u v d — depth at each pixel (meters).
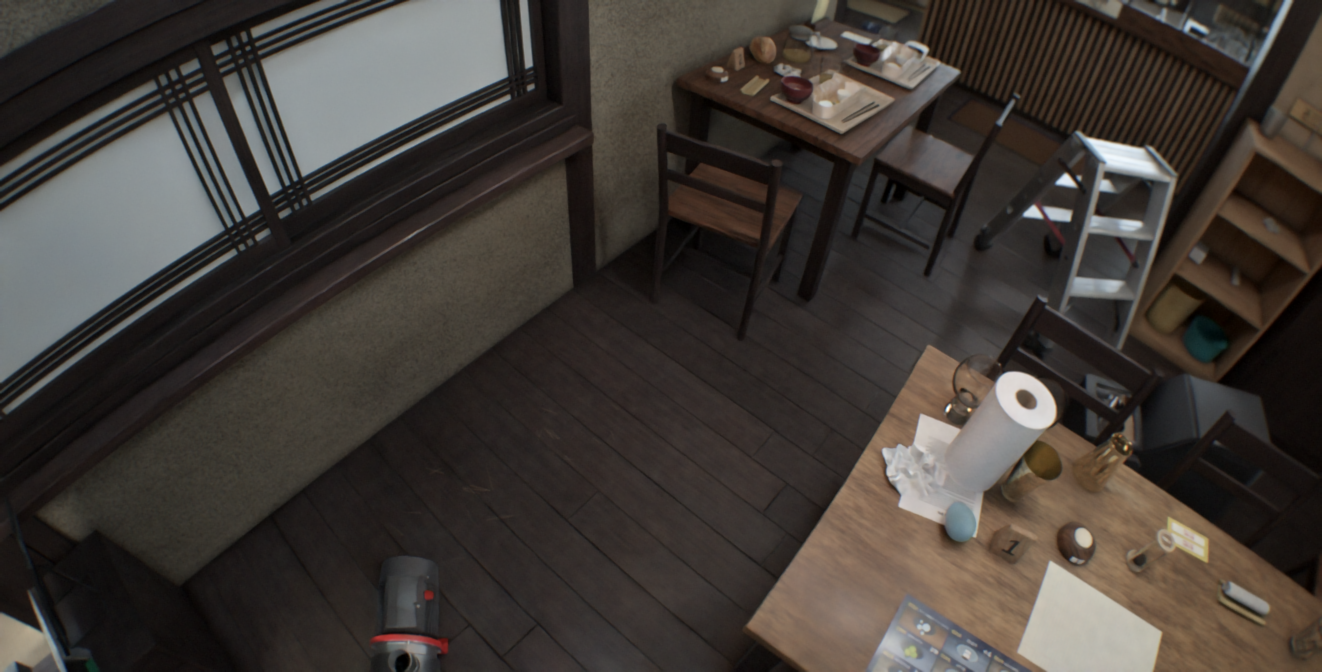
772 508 1.755
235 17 0.950
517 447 1.899
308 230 1.397
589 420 1.967
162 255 1.127
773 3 2.317
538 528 1.720
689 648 1.490
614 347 2.168
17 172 0.789
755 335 2.205
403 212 1.534
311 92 1.243
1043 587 0.932
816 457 1.867
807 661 0.885
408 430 1.936
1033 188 2.135
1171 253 2.018
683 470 1.845
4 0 0.616
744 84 2.054
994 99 3.569
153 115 0.953
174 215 1.106
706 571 1.633
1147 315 2.189
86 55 0.766
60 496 1.105
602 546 1.685
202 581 1.554
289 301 1.355
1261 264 1.823
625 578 1.622
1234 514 1.608
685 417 1.973
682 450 1.892
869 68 2.194
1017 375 0.972
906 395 1.229
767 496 1.783
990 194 2.854
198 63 0.982
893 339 2.190
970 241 2.588
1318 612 0.789
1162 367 2.082
